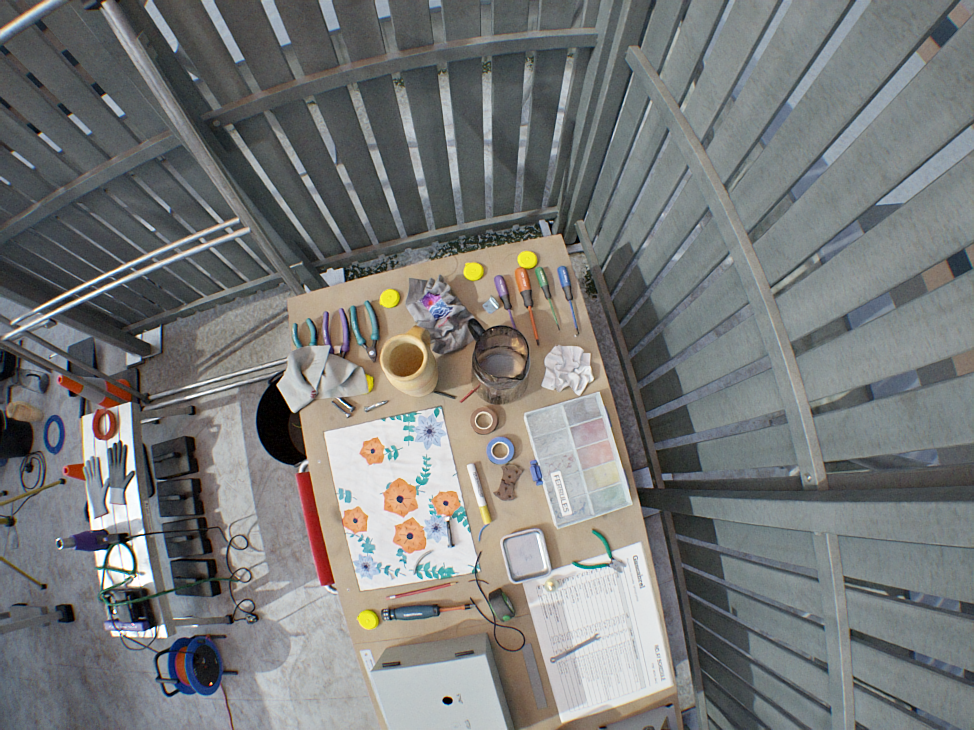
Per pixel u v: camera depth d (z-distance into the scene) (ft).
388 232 5.730
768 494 2.665
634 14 2.717
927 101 1.044
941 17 0.840
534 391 3.525
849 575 2.030
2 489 5.660
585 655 3.025
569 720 2.879
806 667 2.429
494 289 3.723
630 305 5.123
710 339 6.367
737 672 3.579
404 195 5.044
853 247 1.729
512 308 3.684
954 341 1.235
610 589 3.155
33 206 2.806
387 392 3.525
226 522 5.723
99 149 2.732
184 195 3.756
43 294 3.904
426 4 2.638
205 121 2.925
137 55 1.735
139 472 4.351
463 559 3.222
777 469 5.889
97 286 4.477
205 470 5.900
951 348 1.256
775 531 2.882
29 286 3.660
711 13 2.072
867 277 1.685
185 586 4.468
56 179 2.729
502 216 6.001
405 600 3.142
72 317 4.439
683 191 3.272
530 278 3.746
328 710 5.062
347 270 6.630
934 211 1.194
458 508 3.314
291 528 5.731
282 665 5.218
